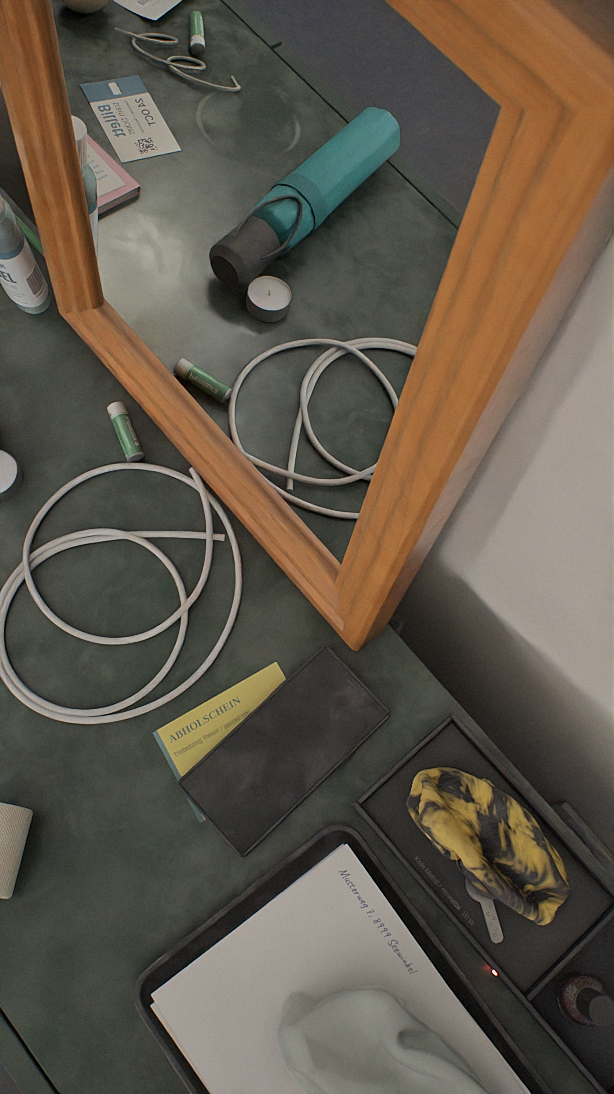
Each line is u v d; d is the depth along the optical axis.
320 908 0.649
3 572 0.744
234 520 0.755
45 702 0.710
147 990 0.651
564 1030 0.641
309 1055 0.623
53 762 0.703
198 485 0.753
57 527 0.754
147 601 0.737
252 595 0.737
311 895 0.652
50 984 0.660
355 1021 0.629
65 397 0.786
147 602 0.736
